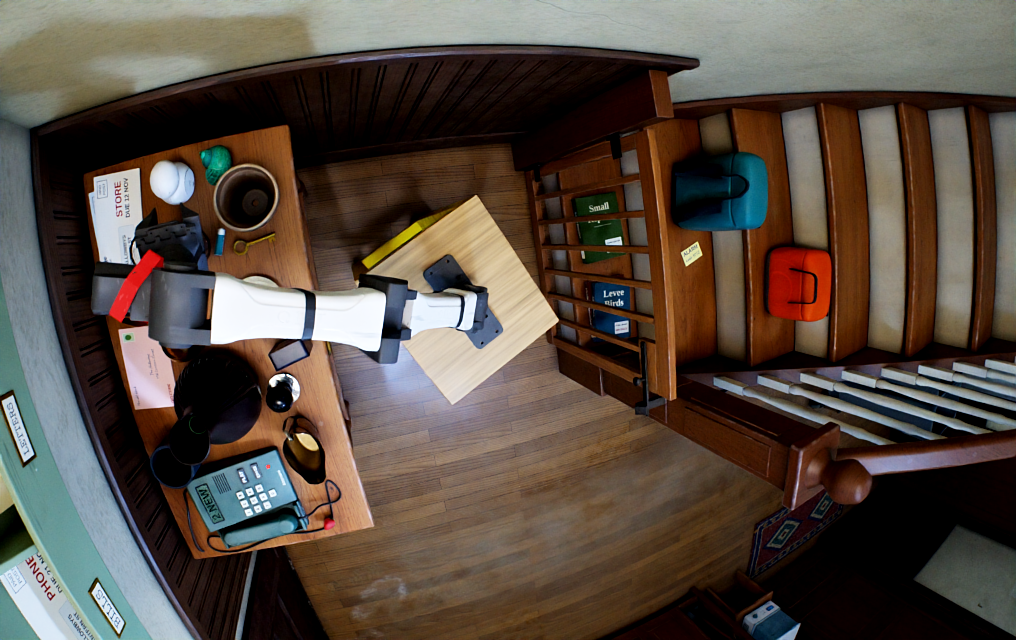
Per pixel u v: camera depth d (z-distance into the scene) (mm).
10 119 407
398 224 1583
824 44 693
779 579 2751
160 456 709
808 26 613
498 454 1847
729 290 1517
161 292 348
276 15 461
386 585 1779
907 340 1204
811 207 1325
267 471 805
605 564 2157
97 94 478
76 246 617
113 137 643
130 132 654
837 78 924
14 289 439
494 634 2013
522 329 982
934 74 757
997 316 1121
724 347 1593
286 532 801
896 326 1262
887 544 2573
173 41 433
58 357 536
